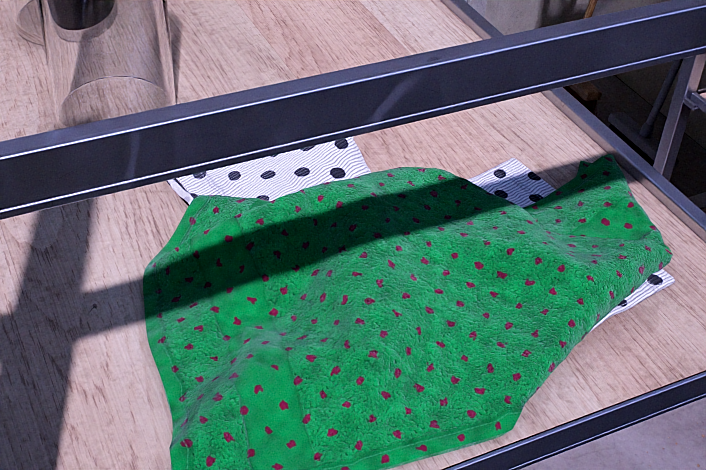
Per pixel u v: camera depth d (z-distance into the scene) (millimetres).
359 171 722
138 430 575
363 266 624
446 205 680
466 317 619
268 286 633
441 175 696
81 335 628
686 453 2282
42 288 658
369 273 620
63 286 661
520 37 432
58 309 645
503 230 655
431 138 805
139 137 337
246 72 868
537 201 737
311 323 617
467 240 650
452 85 384
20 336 626
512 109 842
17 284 660
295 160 732
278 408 571
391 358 586
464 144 801
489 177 763
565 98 842
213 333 615
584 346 639
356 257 629
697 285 687
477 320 619
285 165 731
